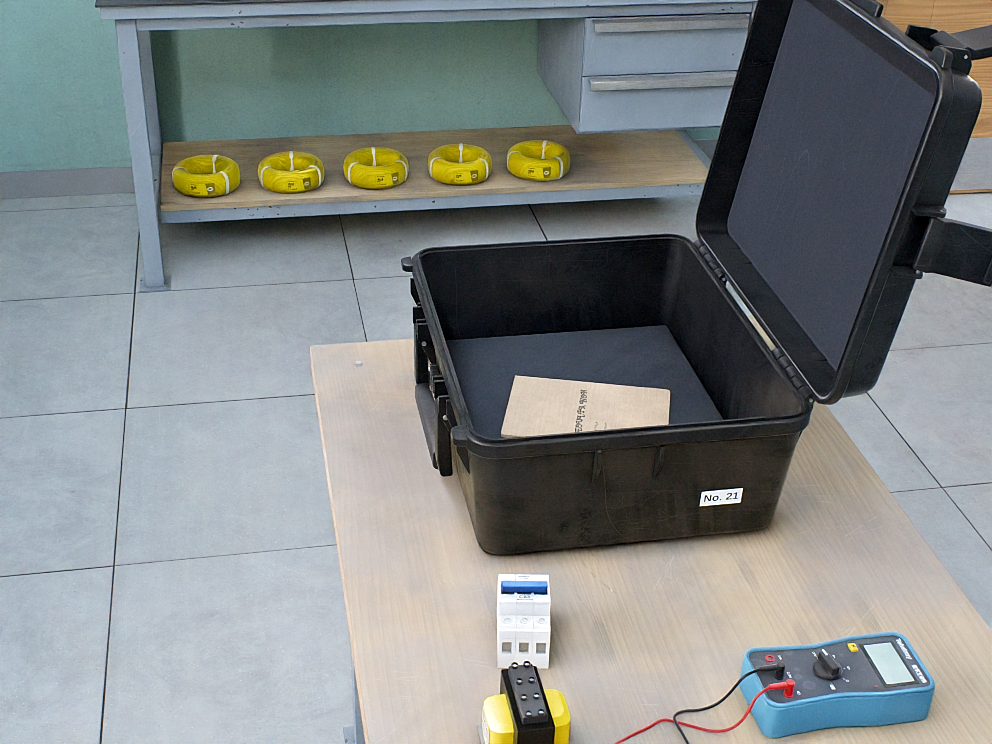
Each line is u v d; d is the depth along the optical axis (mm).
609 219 4293
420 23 4275
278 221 4219
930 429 3299
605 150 4281
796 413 1564
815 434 1870
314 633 2627
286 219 4233
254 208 3904
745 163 1920
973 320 3780
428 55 4332
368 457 1796
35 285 3819
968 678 1468
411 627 1515
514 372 1893
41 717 2422
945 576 1614
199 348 3543
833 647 1441
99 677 2510
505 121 4492
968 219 4362
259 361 3495
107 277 3871
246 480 3050
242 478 3056
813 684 1393
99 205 4289
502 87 4431
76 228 4140
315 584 2750
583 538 1611
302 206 3928
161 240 4084
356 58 4294
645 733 1387
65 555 2809
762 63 1854
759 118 1887
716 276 1856
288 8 3467
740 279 1832
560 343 1965
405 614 1533
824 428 1883
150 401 3320
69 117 4221
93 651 2569
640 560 1626
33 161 4270
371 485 1742
